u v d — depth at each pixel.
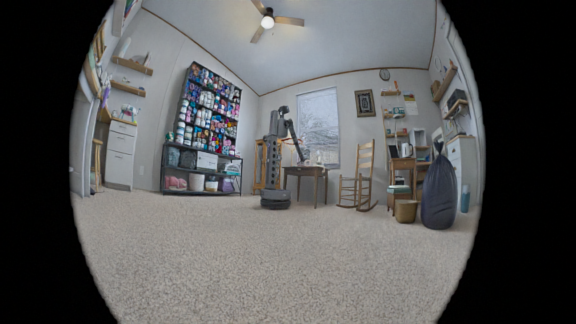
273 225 1.164
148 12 0.957
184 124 1.815
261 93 3.764
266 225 1.150
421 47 1.053
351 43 1.859
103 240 0.163
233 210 1.531
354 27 1.551
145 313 0.104
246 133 3.446
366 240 0.742
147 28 1.094
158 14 1.160
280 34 2.043
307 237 0.909
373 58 1.941
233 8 1.558
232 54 2.521
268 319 0.258
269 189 1.863
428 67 1.246
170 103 1.842
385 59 1.818
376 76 2.111
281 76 3.067
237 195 2.884
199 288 0.317
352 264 0.509
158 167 1.692
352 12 1.323
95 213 0.228
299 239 0.877
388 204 1.365
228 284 0.385
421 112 1.513
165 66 1.648
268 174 1.927
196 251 0.546
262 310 0.291
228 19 1.746
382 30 1.336
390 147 1.752
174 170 1.947
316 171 2.010
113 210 0.441
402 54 1.491
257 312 0.284
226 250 0.632
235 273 0.457
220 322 0.214
